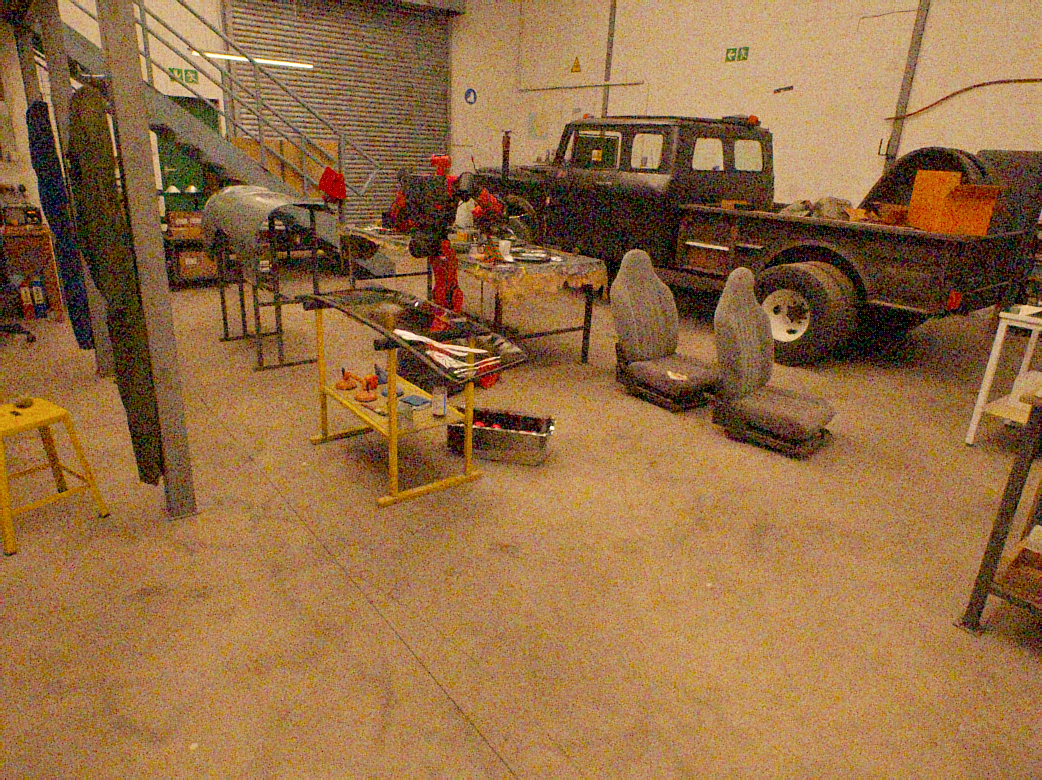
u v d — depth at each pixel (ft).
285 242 28.322
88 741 5.896
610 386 15.477
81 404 13.053
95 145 7.203
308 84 34.212
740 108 30.234
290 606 7.714
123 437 11.741
